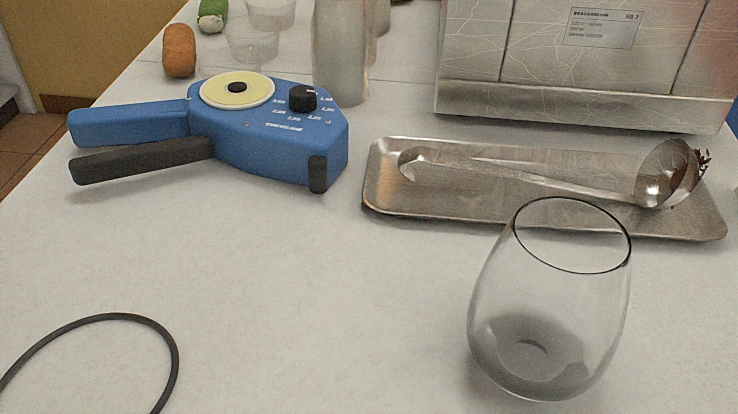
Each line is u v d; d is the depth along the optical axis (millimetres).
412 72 670
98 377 360
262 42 658
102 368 365
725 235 452
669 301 417
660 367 375
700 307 414
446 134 574
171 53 623
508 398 355
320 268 433
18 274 422
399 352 379
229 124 495
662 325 401
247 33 738
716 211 474
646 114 553
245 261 437
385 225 471
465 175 520
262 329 390
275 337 385
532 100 557
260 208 483
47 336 376
